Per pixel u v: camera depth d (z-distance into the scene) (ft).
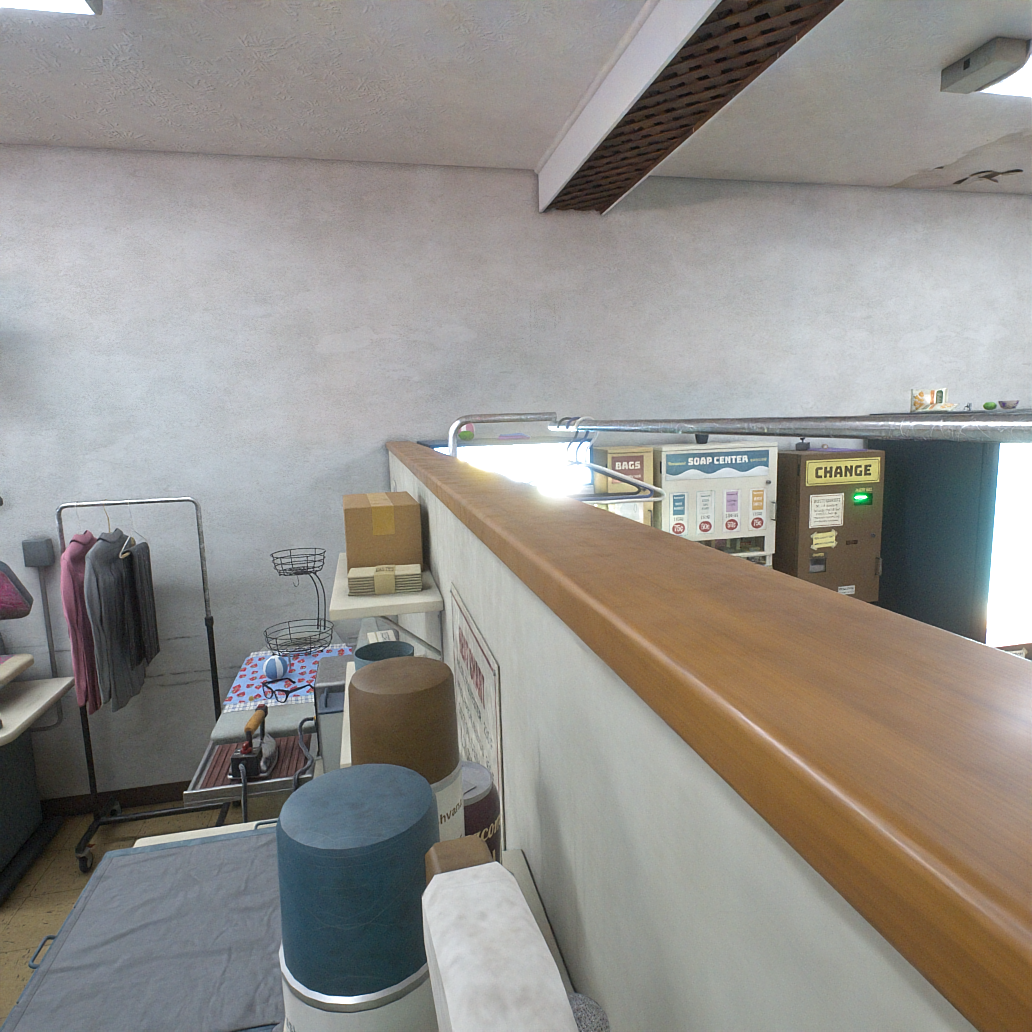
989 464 10.223
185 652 10.615
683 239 11.493
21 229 9.385
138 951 3.988
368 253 10.420
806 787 0.556
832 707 0.659
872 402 12.727
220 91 7.987
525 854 1.917
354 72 7.650
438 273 10.688
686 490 11.087
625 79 7.271
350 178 10.221
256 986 3.712
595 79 7.946
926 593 11.534
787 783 0.582
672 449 10.928
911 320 12.675
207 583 9.539
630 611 1.004
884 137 9.953
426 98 8.317
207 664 10.713
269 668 7.997
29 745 9.844
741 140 9.900
